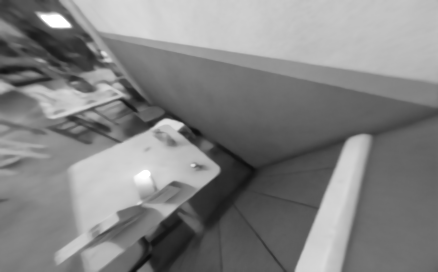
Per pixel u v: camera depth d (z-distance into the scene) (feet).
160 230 2.786
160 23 1.472
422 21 0.485
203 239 1.879
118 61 4.119
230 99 1.720
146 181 1.559
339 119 0.972
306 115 1.135
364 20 0.567
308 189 0.904
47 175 3.822
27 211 3.113
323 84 0.862
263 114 1.511
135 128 5.363
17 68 11.579
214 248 1.315
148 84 4.098
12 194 3.424
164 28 1.493
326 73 0.804
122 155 1.891
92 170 1.714
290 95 1.087
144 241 1.765
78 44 13.583
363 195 0.590
